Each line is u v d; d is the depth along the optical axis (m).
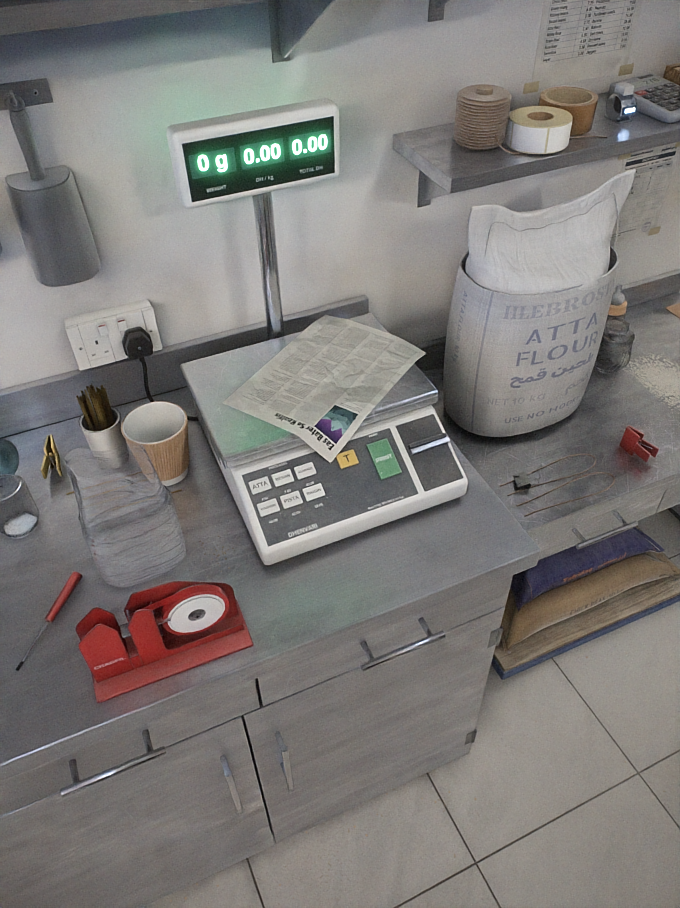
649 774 1.701
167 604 0.911
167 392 1.366
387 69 1.163
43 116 1.007
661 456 1.399
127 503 1.167
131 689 0.931
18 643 0.988
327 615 1.009
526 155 1.163
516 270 1.215
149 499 1.171
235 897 1.538
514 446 1.428
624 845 1.594
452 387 1.412
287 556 1.057
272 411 1.120
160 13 0.775
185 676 0.947
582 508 1.310
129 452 1.252
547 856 1.581
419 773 1.595
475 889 1.539
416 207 1.355
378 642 1.124
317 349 1.233
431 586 1.040
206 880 1.562
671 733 1.770
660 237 1.685
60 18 0.742
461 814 1.646
